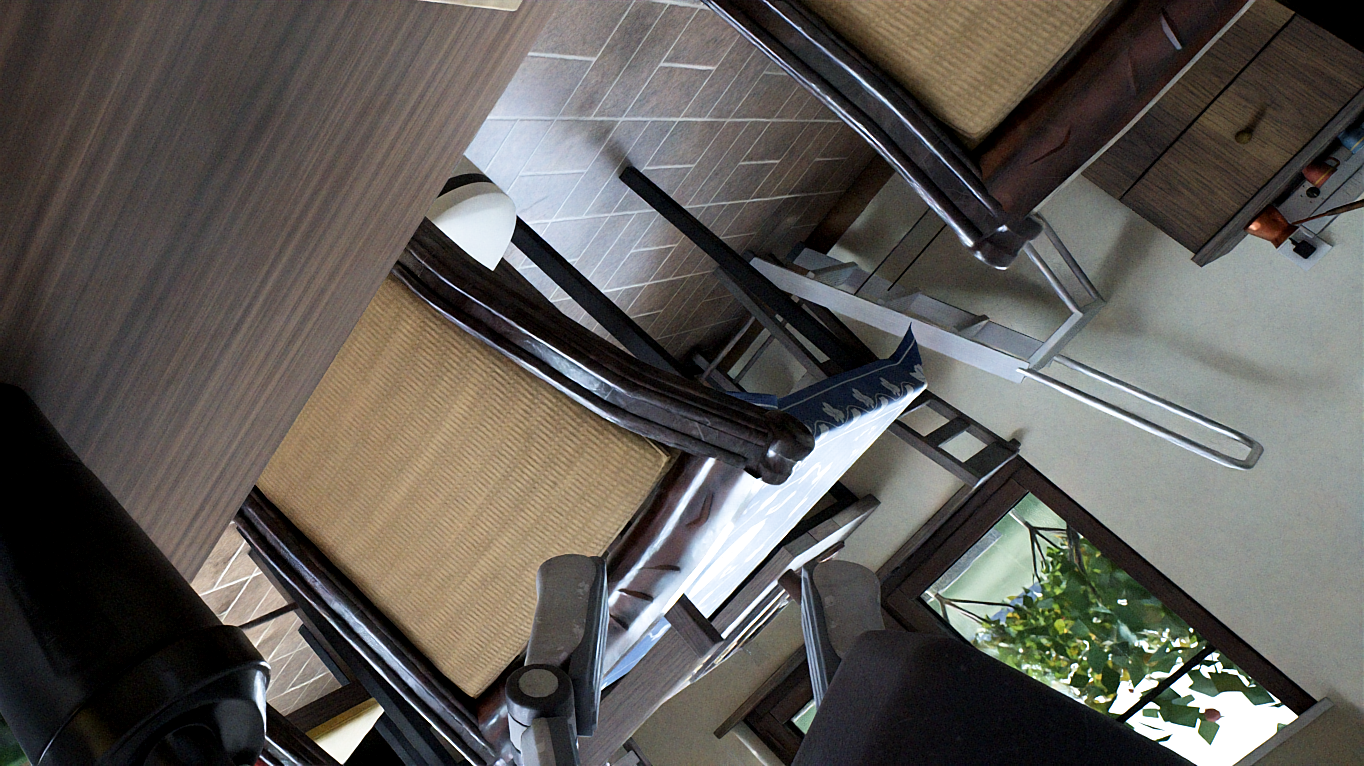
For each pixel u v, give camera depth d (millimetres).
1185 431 3765
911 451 4250
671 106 2896
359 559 1246
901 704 109
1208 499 3747
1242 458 3686
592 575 266
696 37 2732
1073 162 963
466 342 1122
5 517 523
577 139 2703
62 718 486
